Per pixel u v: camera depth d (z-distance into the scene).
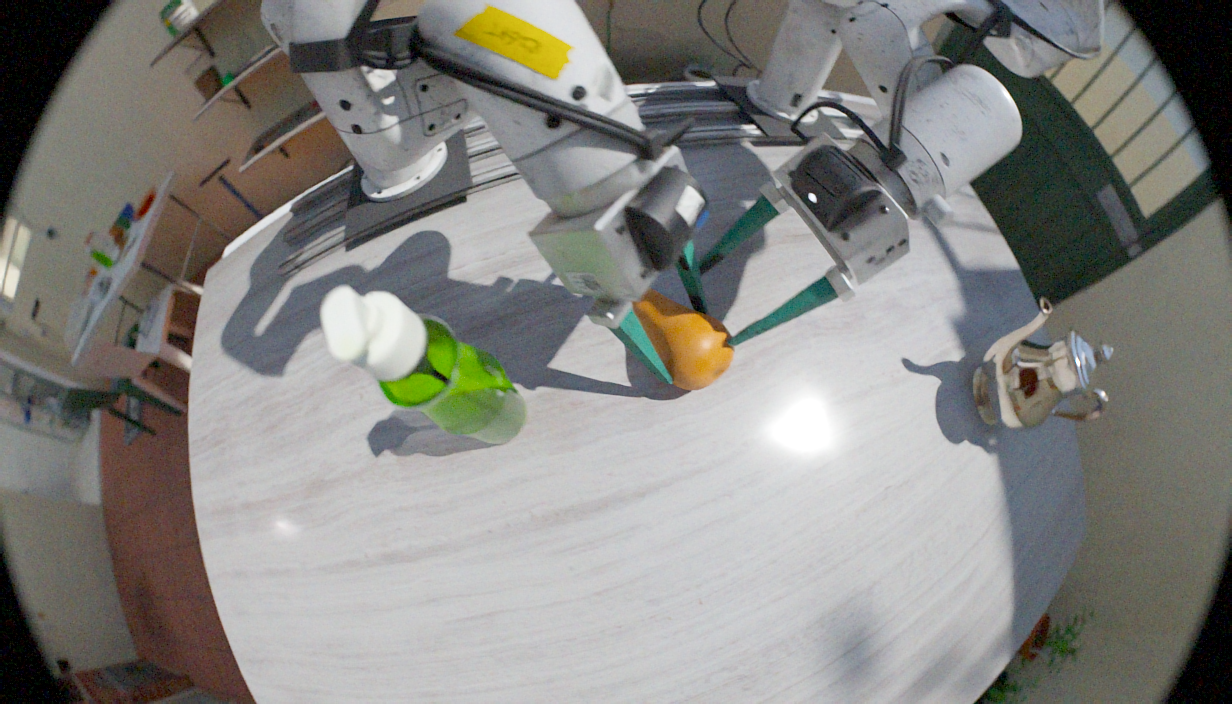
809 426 0.334
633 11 1.147
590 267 0.198
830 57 0.304
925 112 0.130
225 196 1.033
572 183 0.162
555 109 0.126
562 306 0.355
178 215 0.857
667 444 0.325
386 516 0.296
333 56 0.078
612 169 0.159
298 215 0.386
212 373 0.318
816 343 0.358
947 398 0.350
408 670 0.254
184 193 0.796
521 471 0.314
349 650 0.252
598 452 0.321
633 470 0.319
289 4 0.087
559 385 0.335
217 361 0.323
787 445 0.329
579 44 0.114
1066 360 0.195
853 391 0.346
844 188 0.169
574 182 0.161
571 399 0.332
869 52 0.144
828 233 0.198
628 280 0.192
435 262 0.365
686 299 0.363
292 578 0.266
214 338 0.331
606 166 0.157
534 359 0.341
